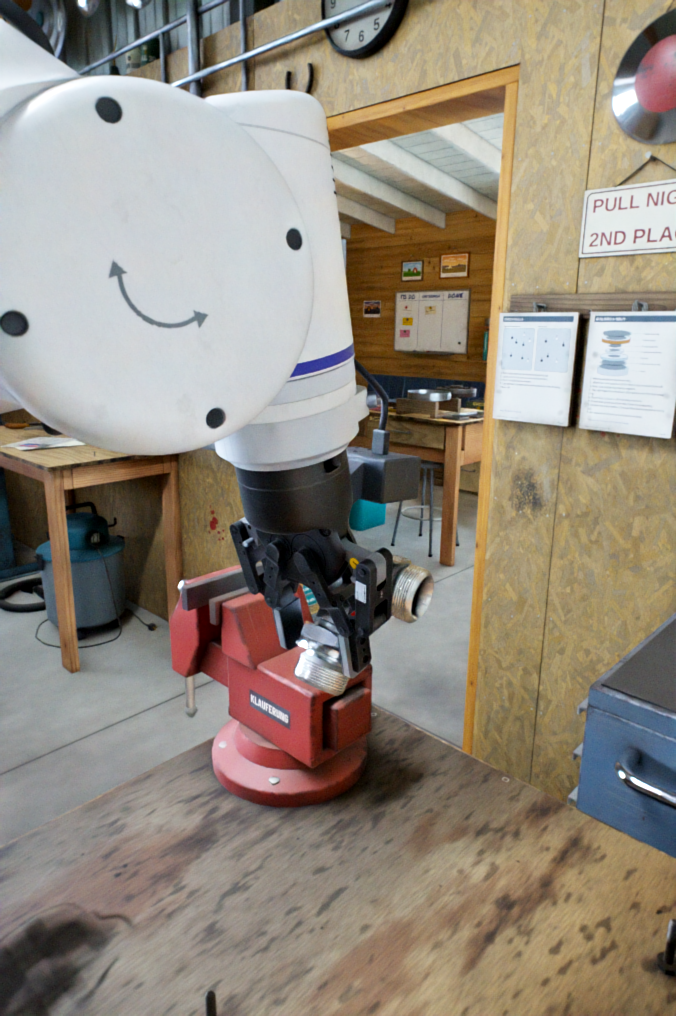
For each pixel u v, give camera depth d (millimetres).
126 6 2960
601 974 557
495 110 1907
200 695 2695
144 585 3458
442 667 2938
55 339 168
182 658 890
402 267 6826
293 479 413
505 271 1792
